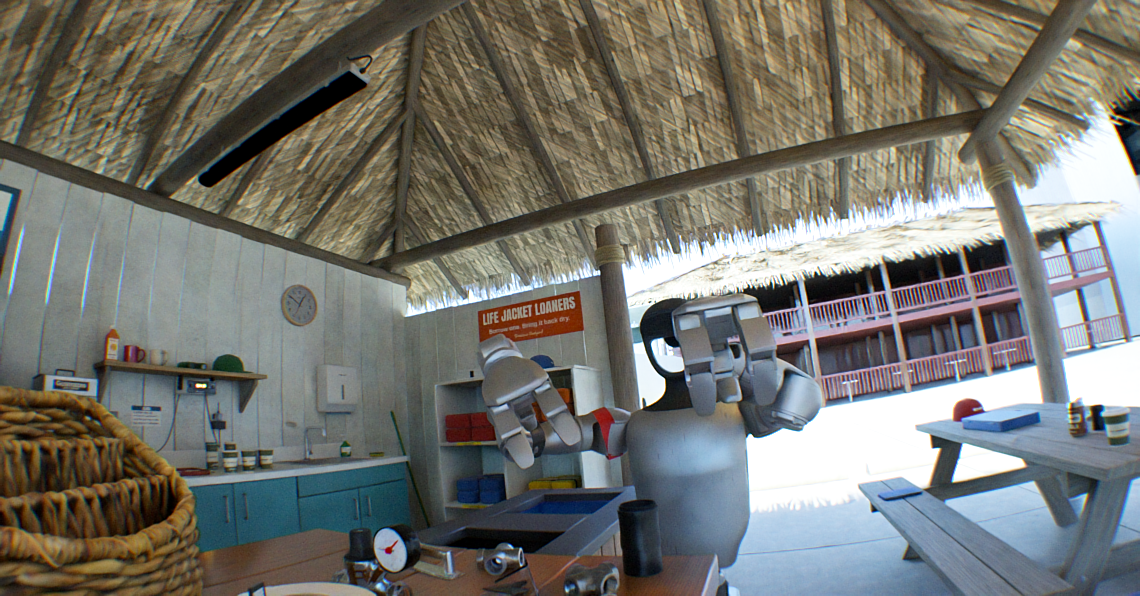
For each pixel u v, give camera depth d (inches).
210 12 77.53
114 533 13.85
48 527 10.36
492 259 172.91
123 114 78.96
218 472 76.28
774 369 15.36
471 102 128.55
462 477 128.74
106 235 73.98
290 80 67.63
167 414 81.31
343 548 27.81
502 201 153.01
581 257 166.73
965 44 83.84
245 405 98.25
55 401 16.03
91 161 79.61
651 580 19.61
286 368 113.95
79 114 71.31
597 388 123.86
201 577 17.84
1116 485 31.14
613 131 129.98
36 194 60.18
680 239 153.39
